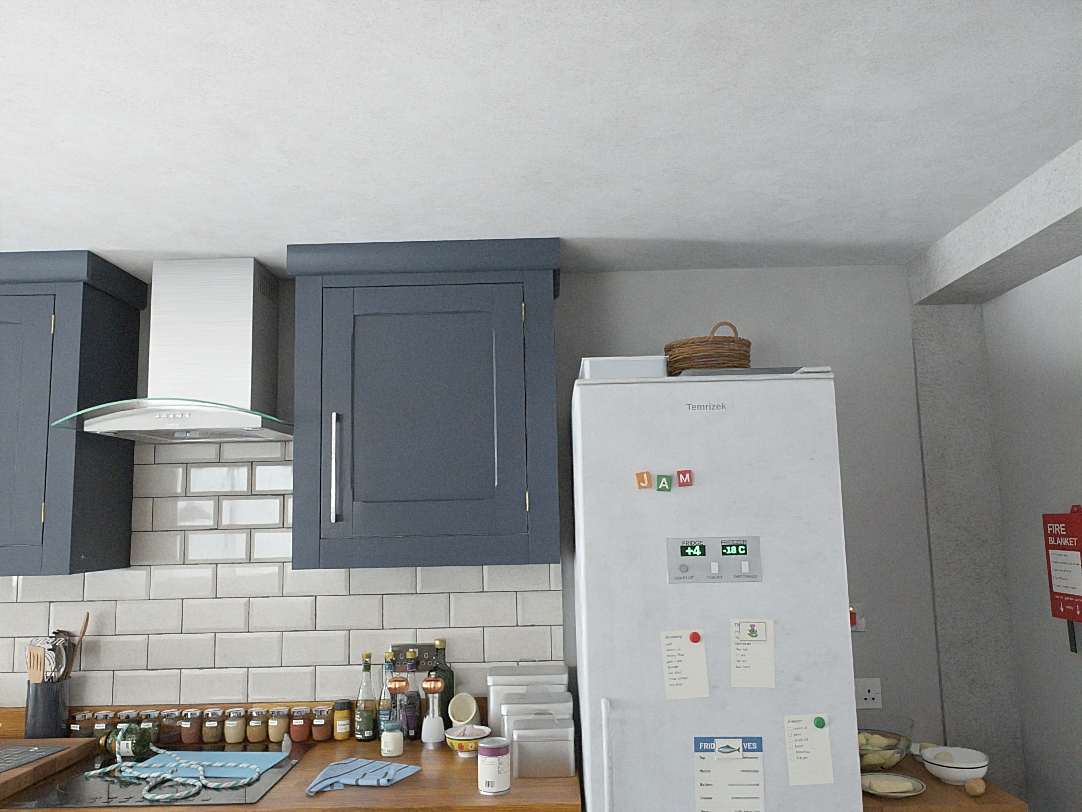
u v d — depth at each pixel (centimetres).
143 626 257.8
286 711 248.6
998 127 173.8
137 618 258.1
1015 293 247.3
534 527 227.9
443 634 256.4
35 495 230.5
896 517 260.1
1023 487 245.6
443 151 179.1
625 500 192.3
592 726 186.1
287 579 259.0
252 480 263.3
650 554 190.7
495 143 175.8
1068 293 222.1
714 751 185.1
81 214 210.5
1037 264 223.9
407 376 234.5
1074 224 192.3
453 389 233.9
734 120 167.9
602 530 191.5
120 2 125.4
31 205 203.8
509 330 234.9
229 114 160.6
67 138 169.0
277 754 232.4
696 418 194.5
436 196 204.1
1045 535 227.2
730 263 265.2
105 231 223.1
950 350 264.5
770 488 192.3
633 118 166.1
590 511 192.1
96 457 242.9
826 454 193.1
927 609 256.5
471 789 201.1
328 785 205.8
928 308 266.3
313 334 235.4
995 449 260.4
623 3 128.5
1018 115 168.7
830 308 268.7
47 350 235.7
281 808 190.9
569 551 260.0
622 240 240.4
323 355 234.6
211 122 163.6
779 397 194.9
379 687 254.8
